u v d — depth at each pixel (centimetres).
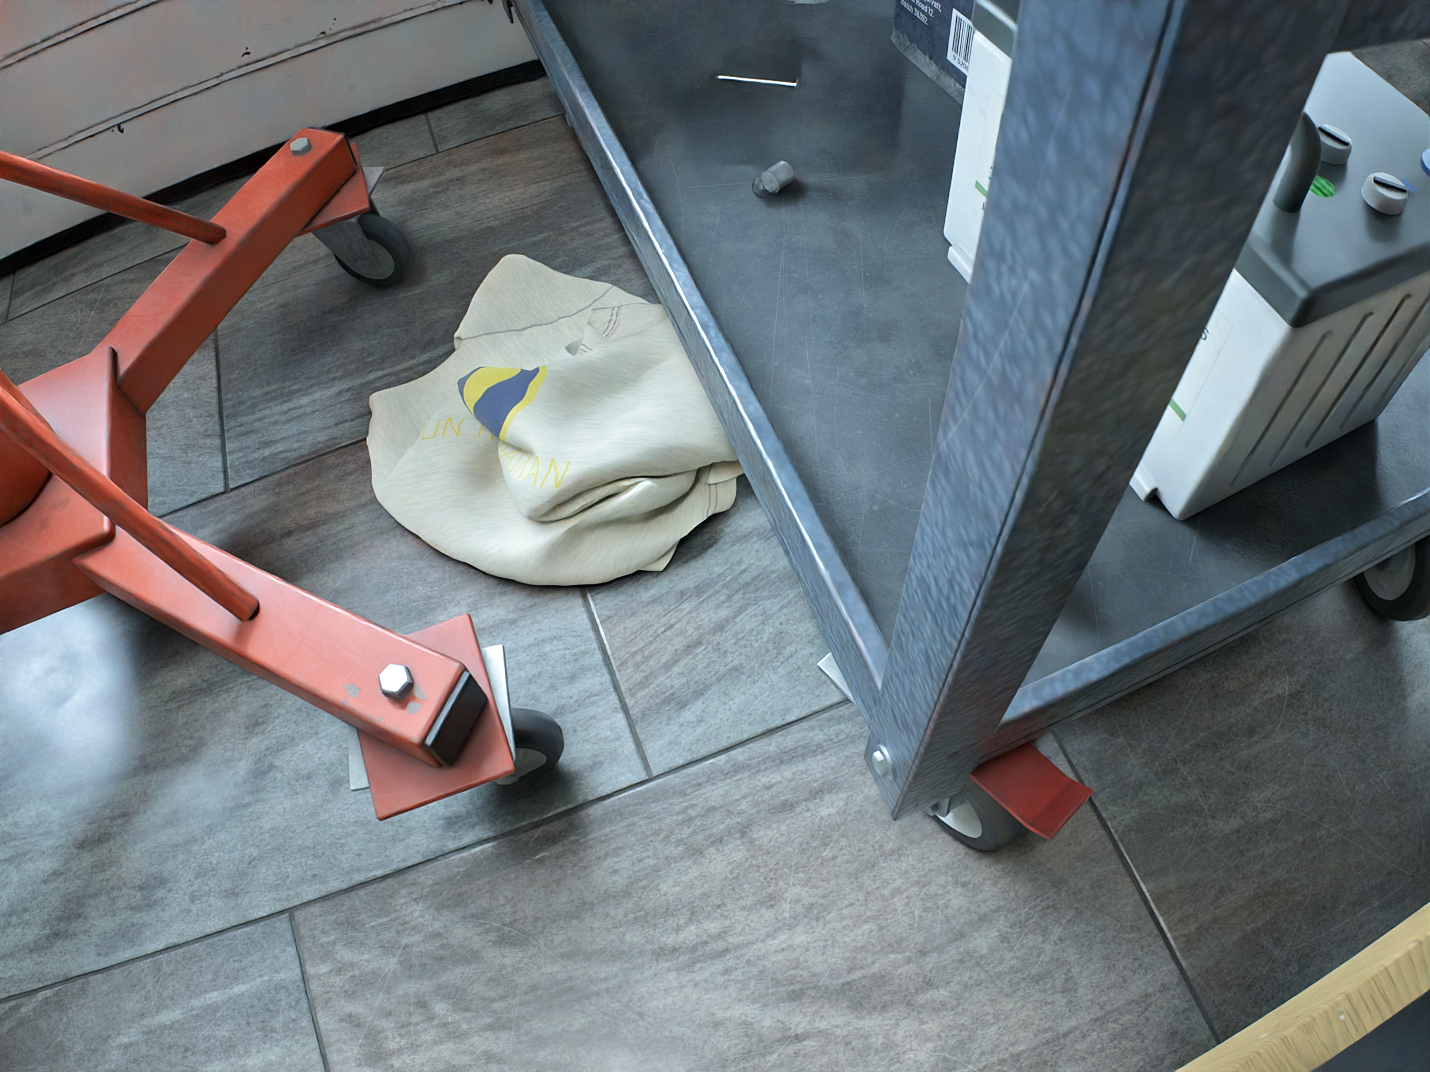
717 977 53.9
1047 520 22.9
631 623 66.0
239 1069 50.9
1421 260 36.0
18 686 64.5
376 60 90.1
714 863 57.4
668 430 67.7
